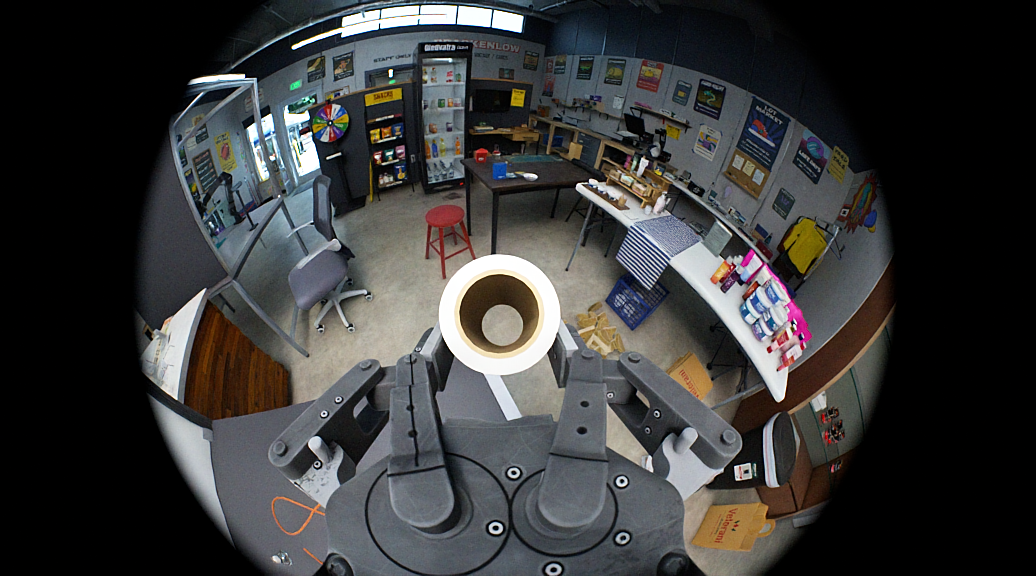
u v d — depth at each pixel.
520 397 1.130
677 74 1.650
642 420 0.065
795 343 0.447
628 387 0.072
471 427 0.051
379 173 2.479
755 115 0.996
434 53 1.289
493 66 3.488
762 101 0.765
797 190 0.901
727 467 0.552
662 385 0.058
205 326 0.251
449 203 2.463
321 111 1.300
